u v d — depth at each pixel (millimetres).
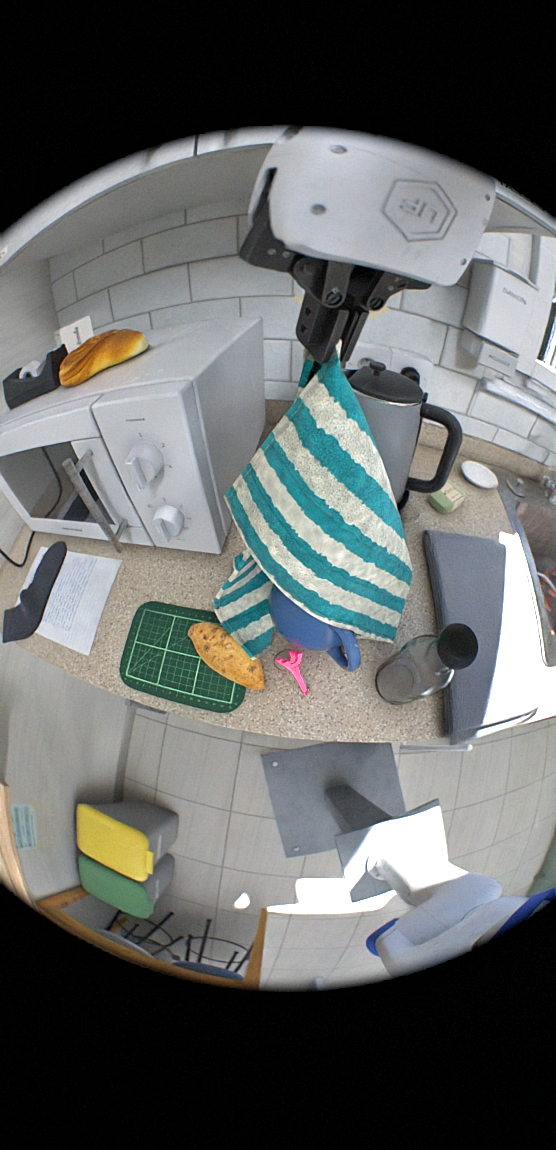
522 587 396
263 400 552
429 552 436
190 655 361
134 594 408
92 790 649
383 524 231
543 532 596
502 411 486
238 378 363
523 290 181
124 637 371
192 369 244
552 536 596
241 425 428
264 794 911
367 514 214
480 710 293
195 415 260
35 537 467
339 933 379
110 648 360
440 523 490
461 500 491
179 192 105
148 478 280
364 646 374
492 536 478
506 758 893
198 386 247
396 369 453
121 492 336
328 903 545
